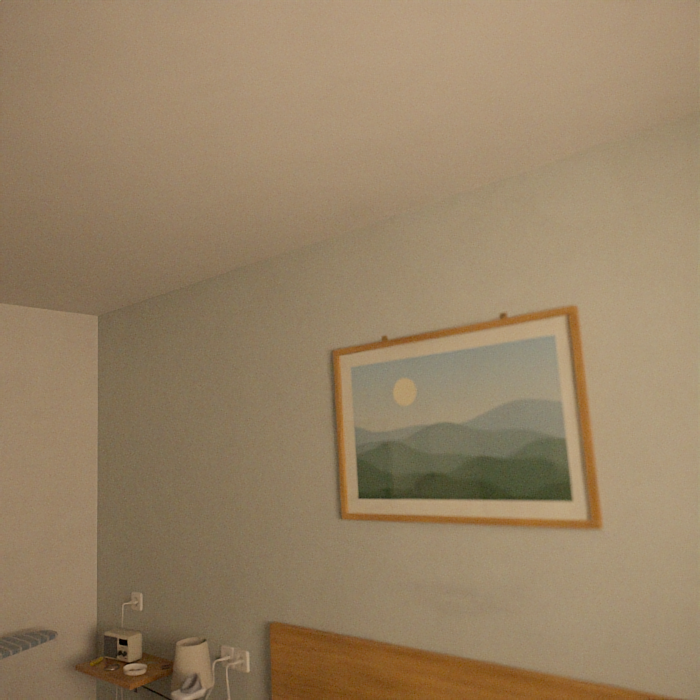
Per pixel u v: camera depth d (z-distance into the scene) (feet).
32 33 3.889
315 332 7.992
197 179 6.071
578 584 5.660
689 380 5.213
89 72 4.308
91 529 10.914
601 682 5.473
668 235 5.404
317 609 7.612
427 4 3.831
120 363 10.927
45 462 10.468
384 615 6.979
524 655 5.928
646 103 5.149
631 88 4.910
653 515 5.309
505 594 6.094
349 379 7.535
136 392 10.533
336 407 7.572
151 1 3.673
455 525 6.500
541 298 6.092
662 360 5.357
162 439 9.950
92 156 5.495
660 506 5.280
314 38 4.085
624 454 5.494
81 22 3.816
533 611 5.905
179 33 3.963
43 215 6.738
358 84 4.633
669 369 5.317
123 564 10.379
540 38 4.224
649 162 5.551
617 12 4.010
